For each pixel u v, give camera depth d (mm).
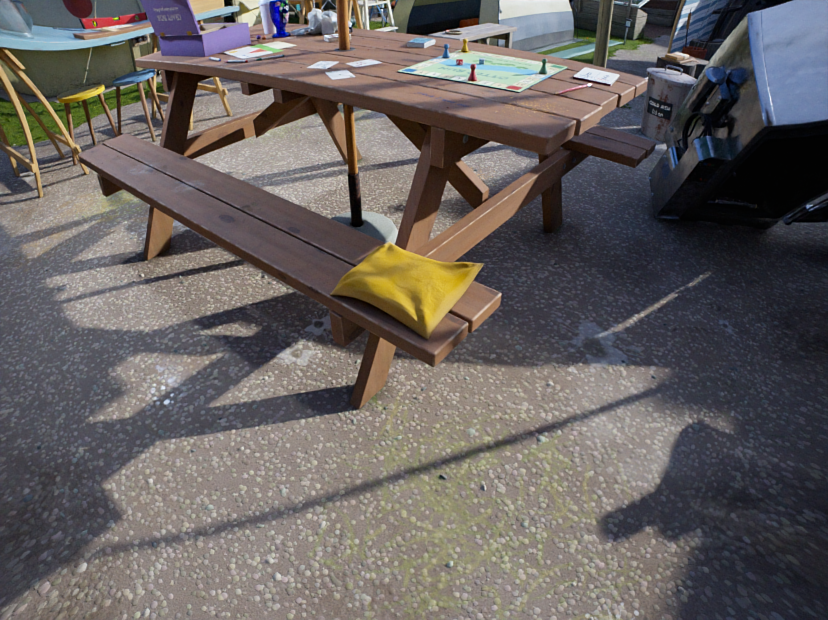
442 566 998
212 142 1988
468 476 1165
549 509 1092
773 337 1505
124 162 1643
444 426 1281
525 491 1131
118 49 4430
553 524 1062
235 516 1089
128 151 1729
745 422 1239
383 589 961
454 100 1077
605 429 1261
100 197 2432
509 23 4537
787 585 930
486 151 2749
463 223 1319
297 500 1123
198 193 1409
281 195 2360
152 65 1717
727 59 1641
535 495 1121
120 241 2061
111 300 1731
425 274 971
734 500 1058
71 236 2124
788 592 922
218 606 916
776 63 1506
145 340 1561
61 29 2678
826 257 1889
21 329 1606
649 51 5608
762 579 931
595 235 2021
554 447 1224
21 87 4571
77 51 4332
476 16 6252
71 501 1085
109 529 1036
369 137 2953
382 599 944
